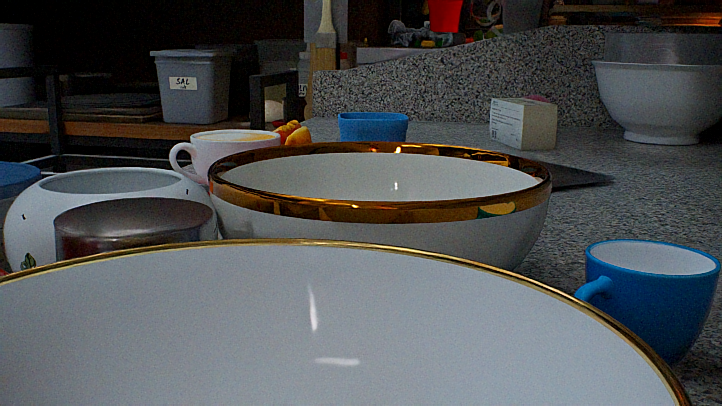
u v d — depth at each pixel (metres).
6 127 1.961
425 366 0.285
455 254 0.393
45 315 0.267
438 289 0.289
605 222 0.694
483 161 0.556
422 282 0.293
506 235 0.408
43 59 2.798
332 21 1.590
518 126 1.137
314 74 1.517
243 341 0.302
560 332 0.246
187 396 0.287
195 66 1.855
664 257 0.412
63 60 2.781
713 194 0.828
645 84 1.156
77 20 2.733
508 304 0.267
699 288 0.357
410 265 0.295
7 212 0.400
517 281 0.263
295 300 0.307
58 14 2.744
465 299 0.281
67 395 0.264
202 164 0.772
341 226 0.382
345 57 1.977
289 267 0.308
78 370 0.271
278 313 0.306
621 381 0.214
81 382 0.270
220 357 0.297
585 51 1.394
